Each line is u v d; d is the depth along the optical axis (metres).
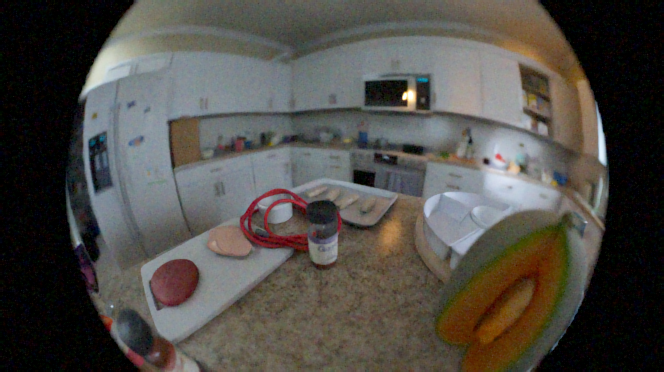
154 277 0.128
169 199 0.899
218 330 0.119
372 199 0.471
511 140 1.221
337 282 0.227
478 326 0.093
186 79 1.046
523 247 0.058
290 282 0.222
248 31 1.535
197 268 0.191
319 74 2.015
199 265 0.204
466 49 1.011
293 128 2.919
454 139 1.657
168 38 0.708
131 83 0.365
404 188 1.443
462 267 0.099
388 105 1.615
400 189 1.481
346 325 0.158
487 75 0.997
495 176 1.041
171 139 0.947
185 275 0.161
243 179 1.696
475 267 0.082
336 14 1.422
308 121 2.705
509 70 0.804
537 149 0.991
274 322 0.154
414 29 1.429
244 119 2.112
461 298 0.087
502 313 0.084
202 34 1.090
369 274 0.241
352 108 2.068
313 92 2.145
